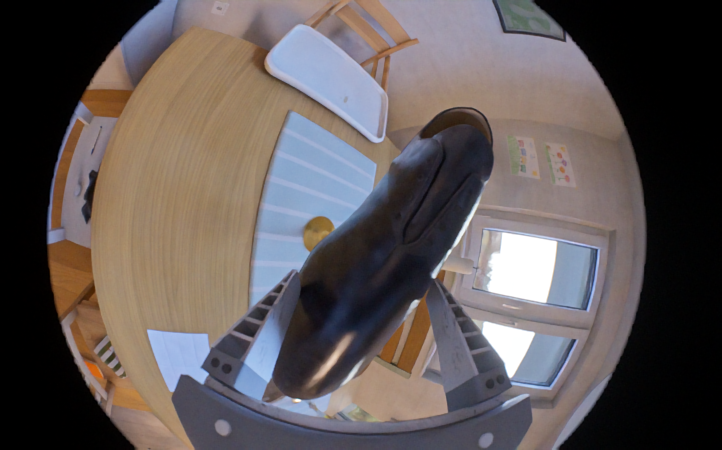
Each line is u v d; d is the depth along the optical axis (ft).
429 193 0.226
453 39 0.972
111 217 0.248
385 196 0.294
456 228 0.220
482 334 0.182
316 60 0.860
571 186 1.092
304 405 1.313
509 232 2.365
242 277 0.864
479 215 2.761
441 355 0.225
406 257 0.245
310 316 0.321
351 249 0.310
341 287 0.297
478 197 0.207
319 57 0.867
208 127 0.580
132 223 0.362
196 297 0.657
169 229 0.535
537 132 1.515
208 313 0.706
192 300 0.638
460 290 2.886
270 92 0.766
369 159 1.534
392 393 3.088
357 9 0.866
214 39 0.321
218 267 0.755
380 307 0.270
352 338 0.279
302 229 1.131
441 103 2.558
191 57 0.296
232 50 0.458
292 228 1.074
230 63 0.502
